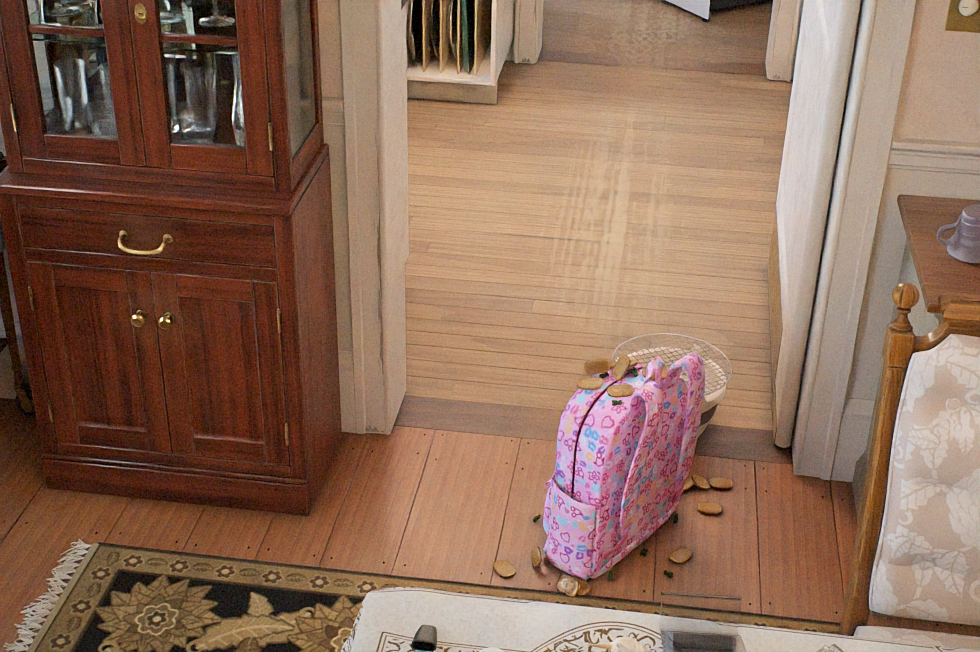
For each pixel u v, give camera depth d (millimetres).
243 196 2801
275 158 2780
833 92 2951
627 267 4261
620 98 5516
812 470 3329
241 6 2627
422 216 4546
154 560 3010
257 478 3137
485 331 3907
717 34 6236
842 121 3019
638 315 4003
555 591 2961
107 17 2678
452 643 1752
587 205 4643
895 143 2872
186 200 2786
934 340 2041
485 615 1792
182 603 2893
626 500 2856
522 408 3571
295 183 2839
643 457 2823
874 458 2101
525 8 5735
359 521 3155
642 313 4013
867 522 2133
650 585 2983
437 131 5182
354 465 3342
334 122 3047
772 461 3389
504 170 4881
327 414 3268
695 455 3404
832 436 3263
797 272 3265
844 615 2235
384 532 3123
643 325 3953
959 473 2042
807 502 3249
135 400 3091
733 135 5203
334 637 2814
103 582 2945
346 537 3105
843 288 3074
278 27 2638
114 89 2754
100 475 3193
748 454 3412
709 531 3148
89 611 2867
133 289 2934
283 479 3128
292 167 2808
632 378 2917
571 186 4774
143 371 3039
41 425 3158
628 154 5026
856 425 3240
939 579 2125
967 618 2134
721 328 3947
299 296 2907
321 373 3169
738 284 4178
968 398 2024
